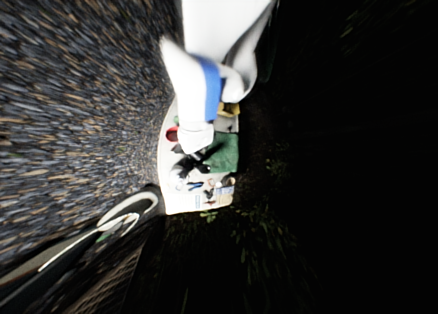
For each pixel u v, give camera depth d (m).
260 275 1.574
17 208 0.701
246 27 0.149
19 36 0.736
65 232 0.762
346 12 3.568
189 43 0.122
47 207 0.722
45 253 0.677
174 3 1.166
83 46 0.806
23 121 0.691
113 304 0.749
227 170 0.676
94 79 0.788
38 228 0.732
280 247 1.323
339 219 4.630
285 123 3.741
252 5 0.139
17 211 0.702
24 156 0.691
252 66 0.247
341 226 4.344
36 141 0.699
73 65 0.770
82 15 0.840
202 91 0.091
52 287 0.804
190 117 0.146
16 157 0.686
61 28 0.790
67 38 0.789
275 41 0.746
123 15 0.927
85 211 0.769
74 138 0.727
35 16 0.770
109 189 0.786
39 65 0.731
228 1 0.133
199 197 0.584
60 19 0.800
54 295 0.815
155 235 0.907
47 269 0.604
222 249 1.530
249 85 0.274
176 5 1.156
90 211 0.776
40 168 0.702
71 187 0.737
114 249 0.816
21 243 0.725
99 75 0.804
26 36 0.740
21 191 0.696
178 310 1.153
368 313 4.266
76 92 0.750
